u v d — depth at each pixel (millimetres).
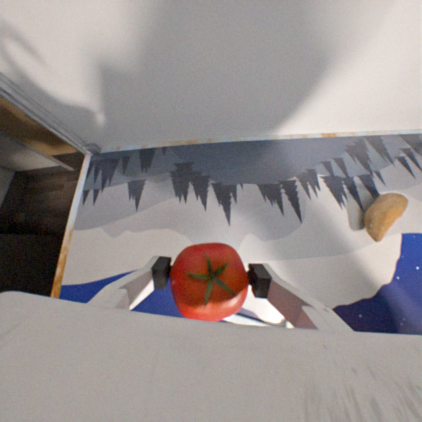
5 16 138
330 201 313
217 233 290
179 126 329
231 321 229
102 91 230
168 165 351
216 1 147
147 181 335
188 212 306
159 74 215
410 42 192
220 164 350
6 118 698
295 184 329
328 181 332
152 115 291
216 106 284
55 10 140
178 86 237
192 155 361
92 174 344
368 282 252
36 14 140
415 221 294
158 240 286
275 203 312
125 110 271
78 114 267
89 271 264
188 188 327
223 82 237
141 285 64
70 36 161
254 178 336
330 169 345
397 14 163
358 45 193
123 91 235
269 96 269
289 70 224
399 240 280
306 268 264
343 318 233
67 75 200
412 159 356
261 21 165
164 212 307
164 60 197
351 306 239
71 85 215
